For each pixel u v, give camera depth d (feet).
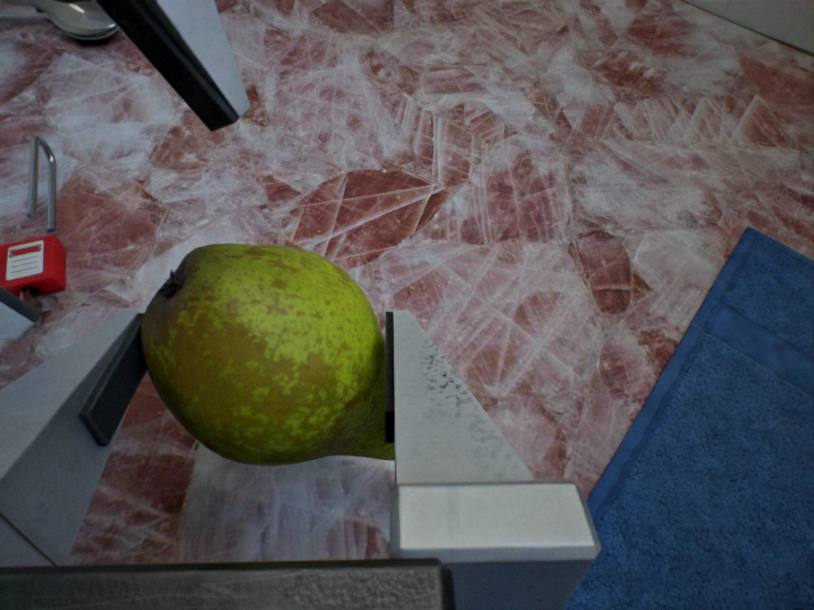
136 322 0.387
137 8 0.292
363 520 0.663
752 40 1.261
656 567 0.641
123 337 0.373
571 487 0.240
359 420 0.390
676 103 1.123
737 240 0.934
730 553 0.654
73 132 0.987
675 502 0.682
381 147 1.008
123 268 0.837
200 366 0.325
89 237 0.865
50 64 1.084
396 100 1.081
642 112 1.102
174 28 0.299
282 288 0.344
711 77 1.177
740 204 0.980
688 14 1.306
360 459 0.702
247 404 0.330
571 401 0.760
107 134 0.989
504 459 0.270
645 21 1.280
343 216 0.916
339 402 0.359
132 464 0.683
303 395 0.338
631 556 0.646
